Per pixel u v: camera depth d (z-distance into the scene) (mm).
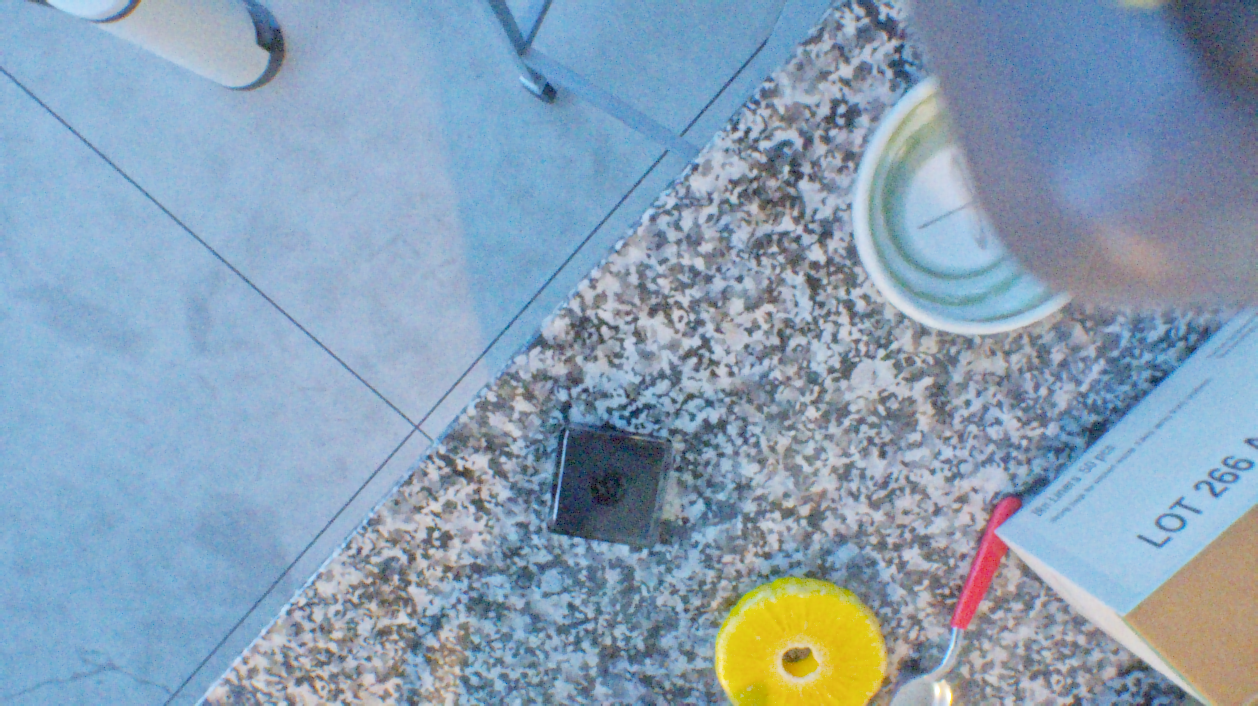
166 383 1088
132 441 1112
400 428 1096
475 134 988
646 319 196
